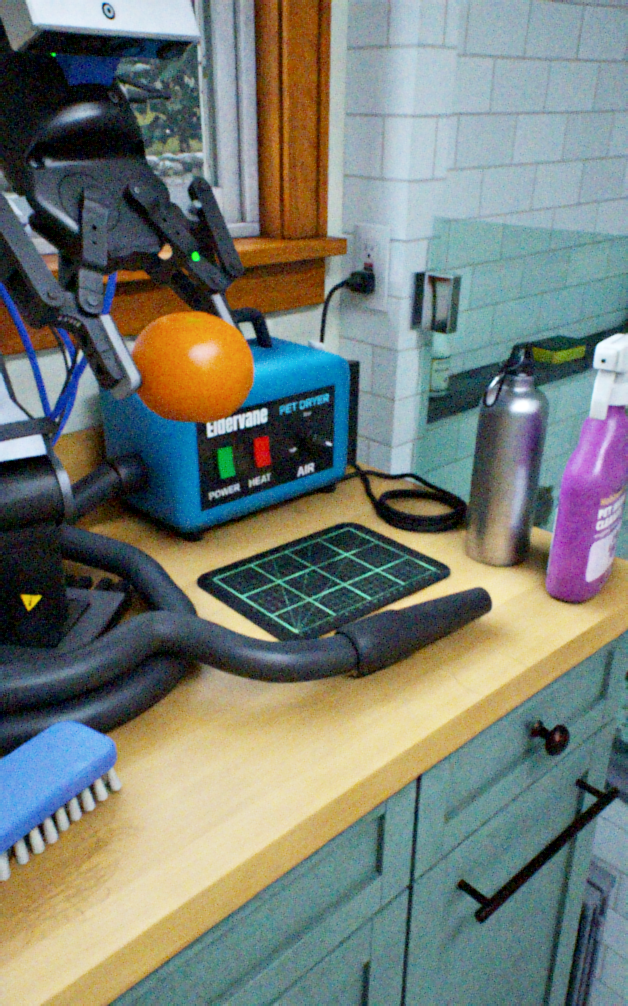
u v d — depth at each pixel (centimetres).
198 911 56.9
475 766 85.0
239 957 67.1
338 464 112.2
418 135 115.8
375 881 76.8
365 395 135.0
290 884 68.8
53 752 61.2
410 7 109.8
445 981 97.1
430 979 92.0
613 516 87.4
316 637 82.9
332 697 74.7
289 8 109.1
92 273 43.4
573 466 84.8
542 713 91.9
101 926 54.0
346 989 81.3
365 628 76.3
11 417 72.1
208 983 65.4
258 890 60.9
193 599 89.4
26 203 43.2
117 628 70.9
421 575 94.3
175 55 44.1
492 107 140.7
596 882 125.0
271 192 119.6
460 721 73.7
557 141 155.3
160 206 46.6
